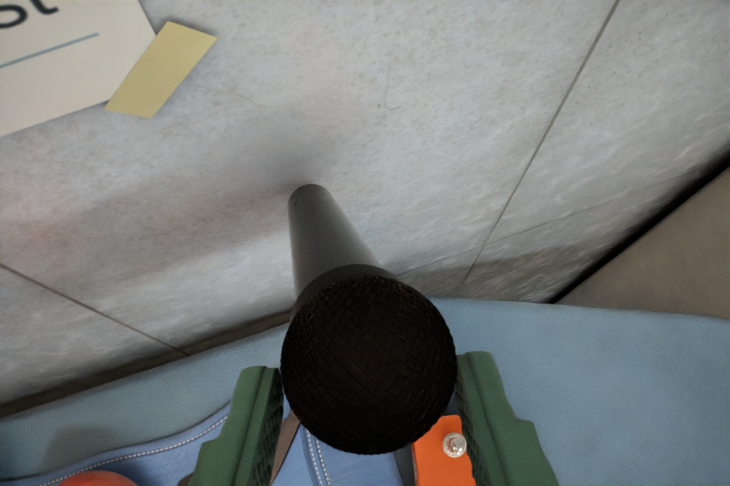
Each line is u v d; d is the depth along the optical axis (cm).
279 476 44.4
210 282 38.6
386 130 27.5
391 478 44.1
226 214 30.0
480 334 47.9
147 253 31.0
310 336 15.0
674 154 48.2
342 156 28.4
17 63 15.8
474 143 32.3
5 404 49.7
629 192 55.1
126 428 45.8
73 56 16.3
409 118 27.2
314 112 24.0
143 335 44.5
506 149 34.6
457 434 41.8
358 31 20.1
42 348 39.3
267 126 23.7
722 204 57.1
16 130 18.3
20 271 27.7
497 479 12.0
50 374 45.8
